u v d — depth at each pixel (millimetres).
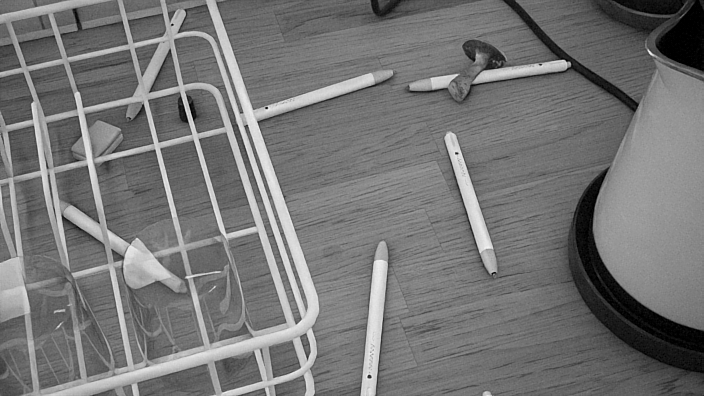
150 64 837
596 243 676
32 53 864
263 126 801
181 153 785
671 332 645
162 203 753
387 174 765
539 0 890
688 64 639
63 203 742
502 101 811
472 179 759
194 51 860
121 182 767
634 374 650
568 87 819
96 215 747
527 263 708
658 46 549
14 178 745
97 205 642
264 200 655
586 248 695
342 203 748
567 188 751
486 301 689
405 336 673
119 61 854
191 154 784
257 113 798
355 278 704
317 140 789
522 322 677
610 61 837
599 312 670
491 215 737
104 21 883
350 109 810
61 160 783
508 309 684
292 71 840
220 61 741
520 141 783
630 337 655
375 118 803
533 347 665
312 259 716
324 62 846
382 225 734
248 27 877
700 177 559
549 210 738
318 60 848
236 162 747
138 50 862
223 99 821
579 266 679
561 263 708
